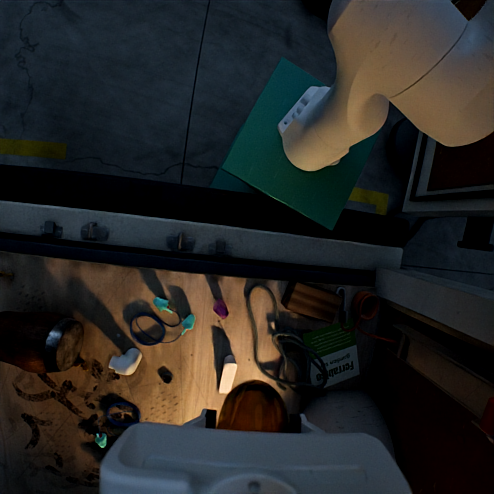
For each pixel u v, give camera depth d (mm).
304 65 1138
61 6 904
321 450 141
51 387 503
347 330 588
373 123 332
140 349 533
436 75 197
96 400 526
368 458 130
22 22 879
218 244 568
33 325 395
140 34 991
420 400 480
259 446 145
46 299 485
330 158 494
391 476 113
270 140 538
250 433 159
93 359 516
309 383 593
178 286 534
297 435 158
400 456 494
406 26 178
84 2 922
